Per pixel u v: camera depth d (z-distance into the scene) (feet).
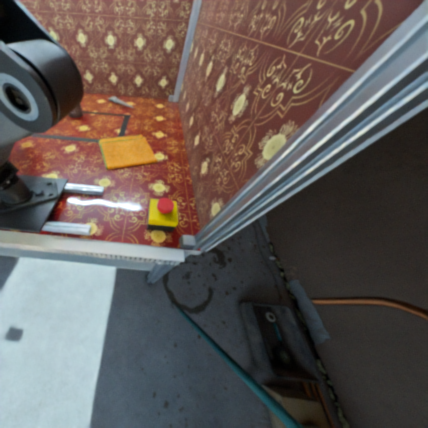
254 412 2.409
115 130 2.215
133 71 2.735
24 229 1.102
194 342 2.891
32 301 3.185
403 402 1.884
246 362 2.753
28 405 2.362
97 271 3.597
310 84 0.501
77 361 2.675
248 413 2.400
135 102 2.909
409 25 0.260
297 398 2.247
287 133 0.565
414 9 0.311
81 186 1.413
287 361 2.677
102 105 2.757
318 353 2.771
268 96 0.676
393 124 0.325
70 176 1.584
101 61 2.660
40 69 0.406
